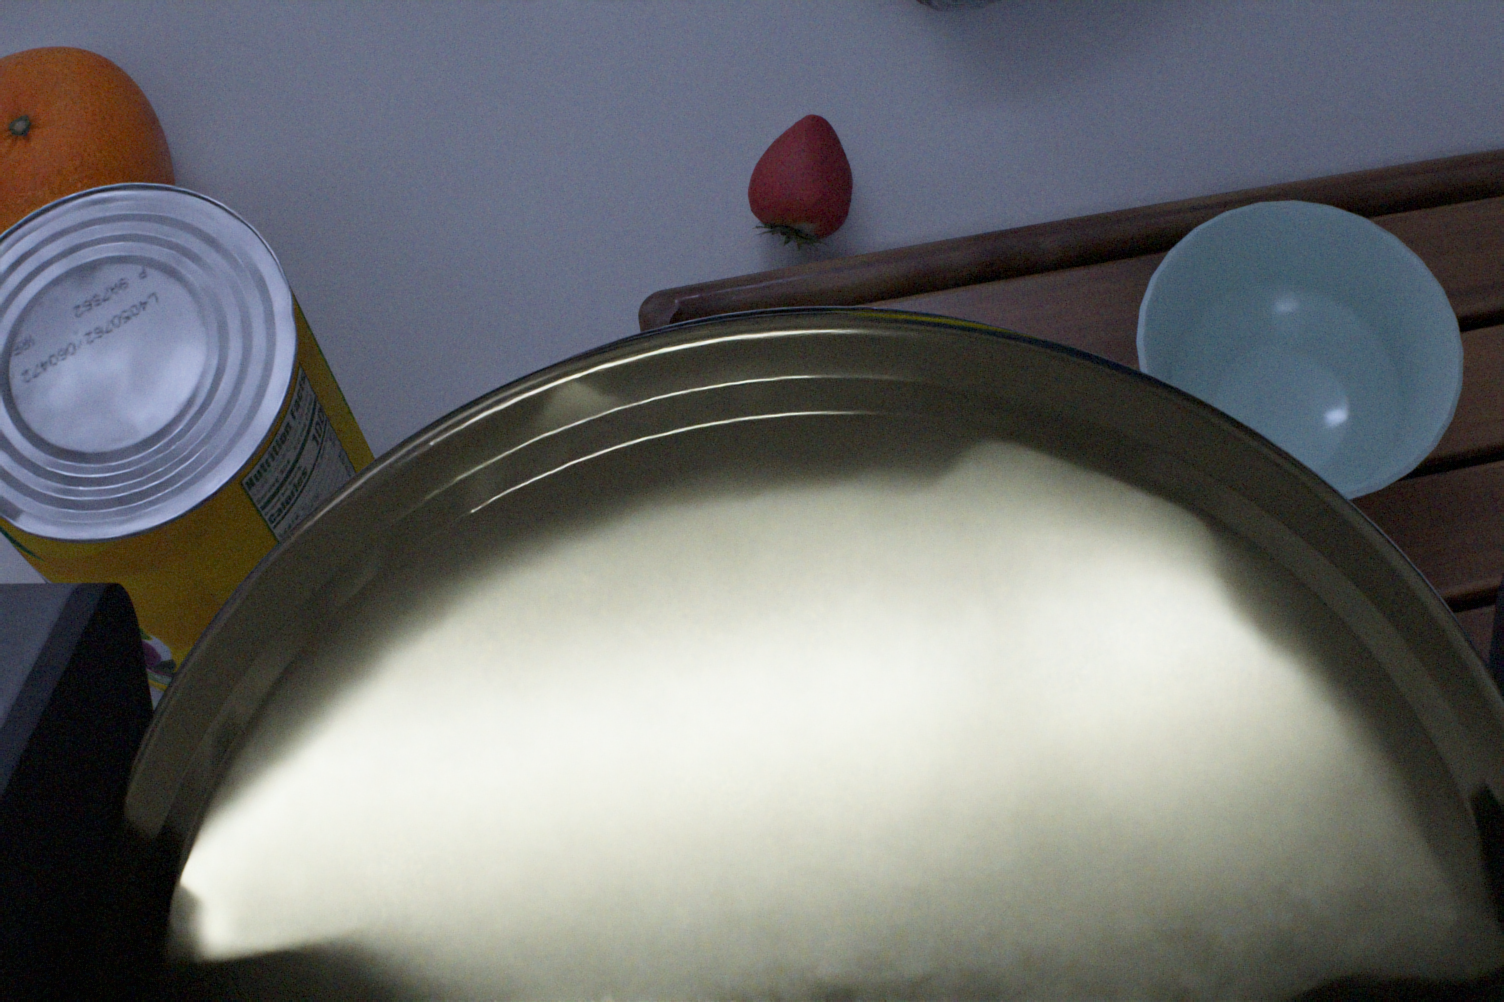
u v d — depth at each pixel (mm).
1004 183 569
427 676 97
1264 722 96
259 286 456
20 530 441
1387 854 96
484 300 566
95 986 99
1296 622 95
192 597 470
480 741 97
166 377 449
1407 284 467
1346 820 96
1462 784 96
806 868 96
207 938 97
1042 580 96
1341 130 569
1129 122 573
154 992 97
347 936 97
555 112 584
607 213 573
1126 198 566
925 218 567
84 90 546
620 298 564
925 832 96
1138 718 96
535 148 581
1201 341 486
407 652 97
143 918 98
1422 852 95
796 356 97
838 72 584
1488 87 572
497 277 568
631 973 97
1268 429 485
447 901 97
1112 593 96
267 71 595
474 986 97
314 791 97
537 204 575
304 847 97
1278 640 95
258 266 457
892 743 96
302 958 97
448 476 98
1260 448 97
